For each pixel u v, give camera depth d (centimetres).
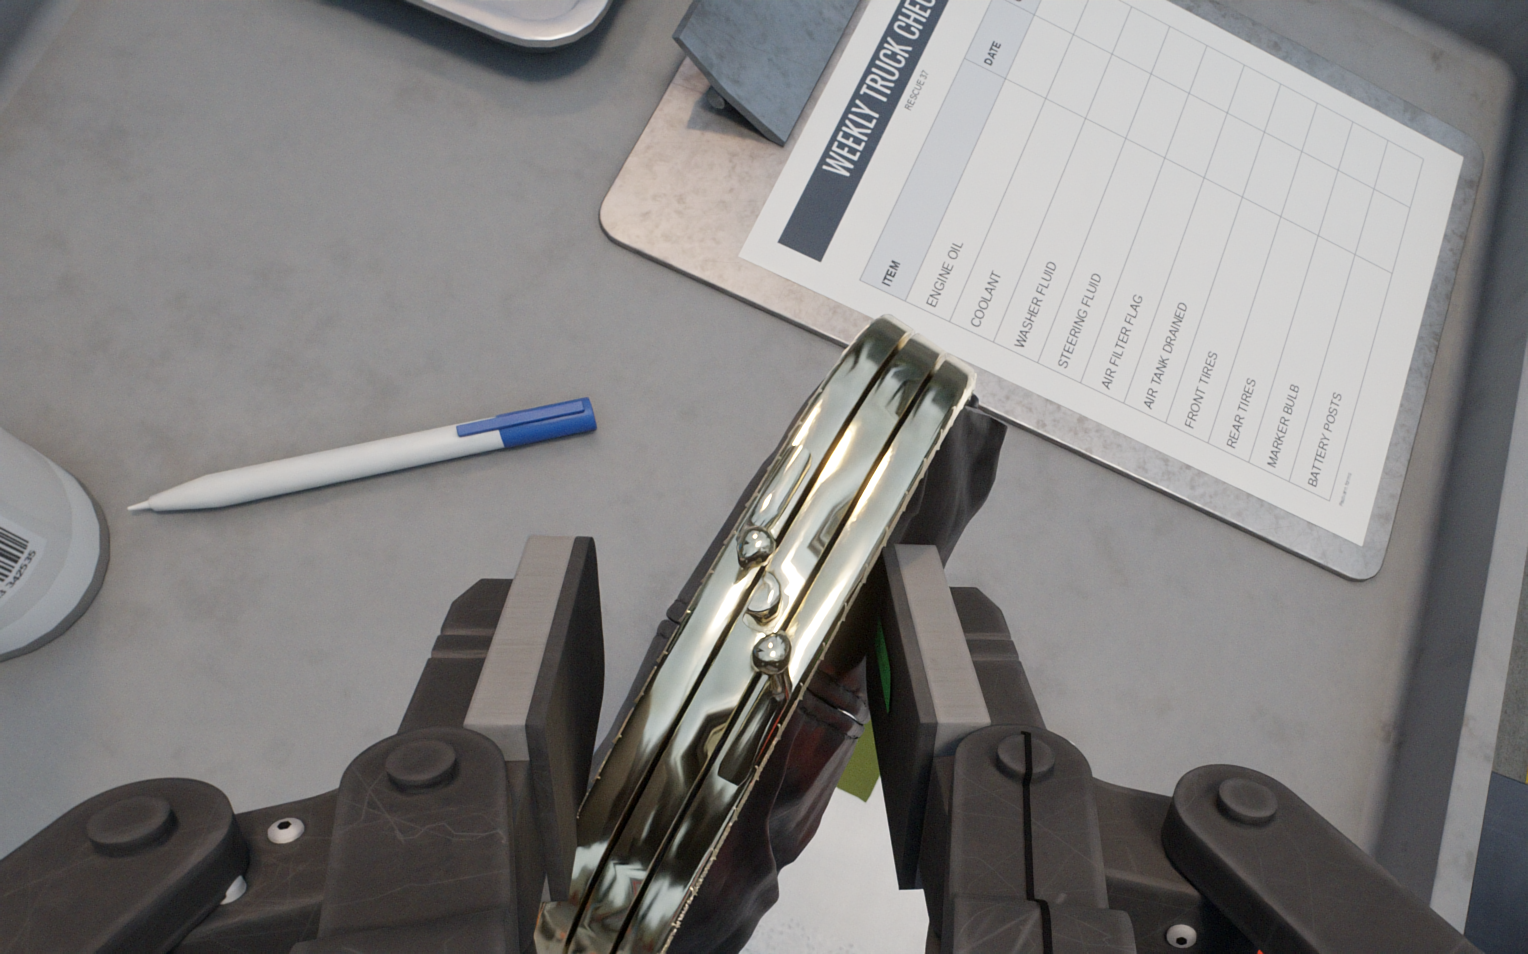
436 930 6.3
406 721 9.3
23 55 33.2
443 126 36.0
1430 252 43.8
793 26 38.2
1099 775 36.1
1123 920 7.0
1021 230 39.7
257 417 32.6
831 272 37.6
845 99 39.2
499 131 36.4
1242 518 39.1
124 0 34.5
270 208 34.1
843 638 12.6
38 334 31.7
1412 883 34.7
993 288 38.8
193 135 34.0
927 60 40.4
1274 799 8.7
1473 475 39.7
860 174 38.7
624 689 33.3
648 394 35.5
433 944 6.2
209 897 7.2
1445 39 47.0
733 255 36.9
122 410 31.8
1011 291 39.0
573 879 10.8
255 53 35.1
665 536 34.6
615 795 10.6
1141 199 41.2
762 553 10.0
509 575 33.3
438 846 7.4
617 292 36.1
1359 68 45.7
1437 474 41.7
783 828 15.1
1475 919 56.9
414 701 9.5
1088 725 36.4
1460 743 34.9
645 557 34.3
